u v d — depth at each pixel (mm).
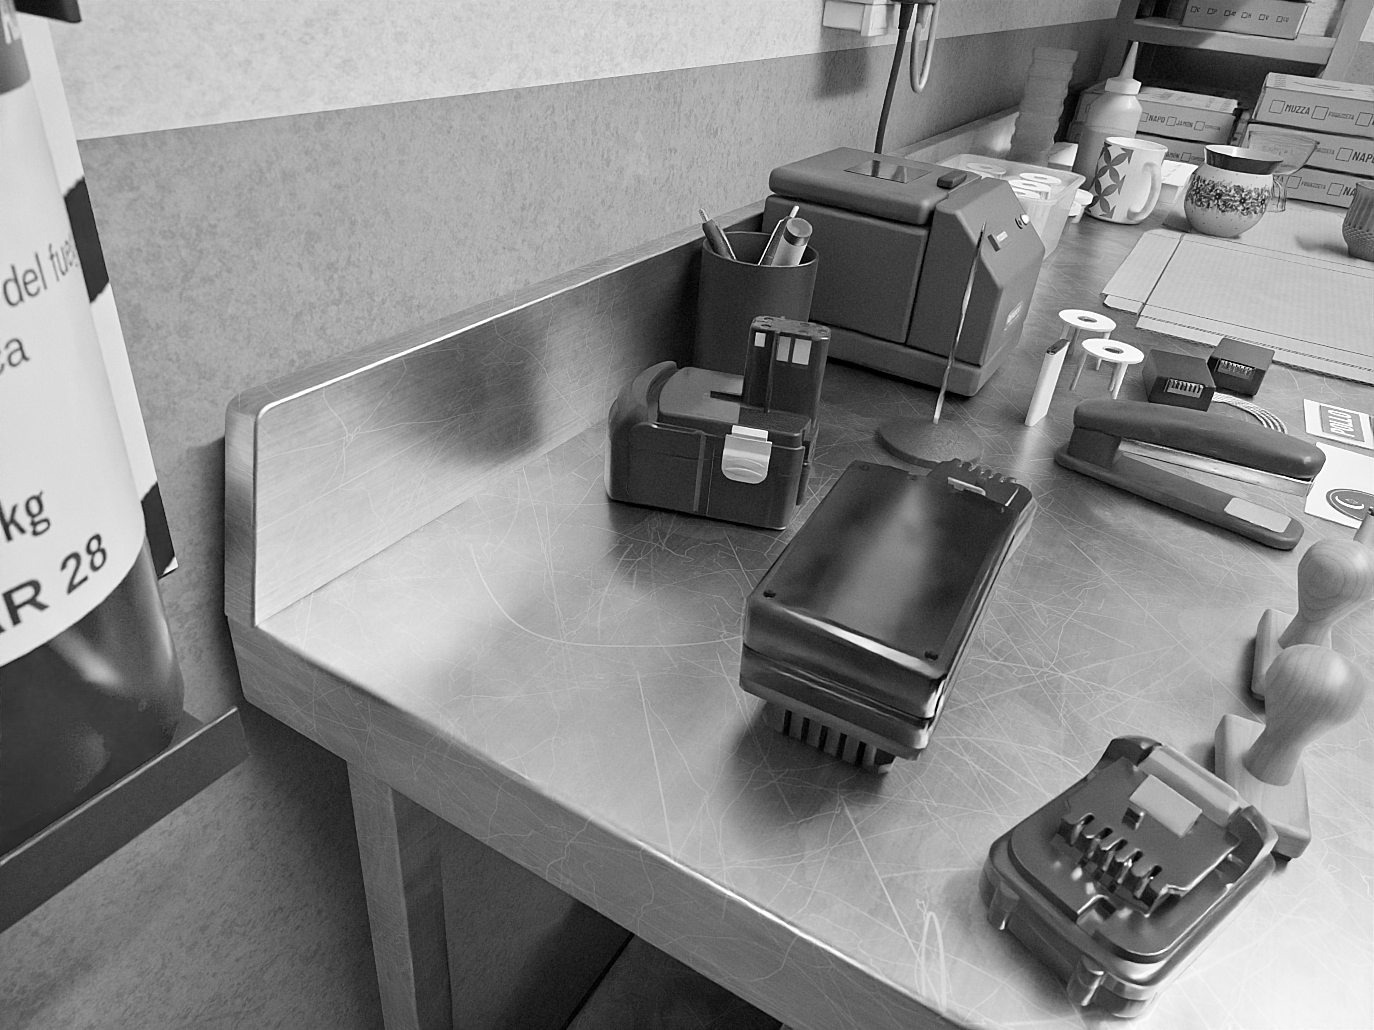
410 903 539
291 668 419
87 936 451
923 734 354
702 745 386
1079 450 621
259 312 419
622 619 451
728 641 444
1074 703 428
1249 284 1045
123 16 330
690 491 523
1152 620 488
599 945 1108
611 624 447
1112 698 433
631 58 592
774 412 520
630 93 603
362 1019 697
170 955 504
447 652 420
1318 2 2127
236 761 296
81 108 329
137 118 346
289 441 405
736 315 634
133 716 267
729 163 748
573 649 429
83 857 258
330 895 611
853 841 351
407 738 394
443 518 511
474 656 419
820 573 376
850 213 691
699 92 674
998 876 324
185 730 303
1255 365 762
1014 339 772
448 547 488
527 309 518
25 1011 435
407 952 557
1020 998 304
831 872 338
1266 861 334
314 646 416
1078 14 1683
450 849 727
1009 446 649
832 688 363
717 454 509
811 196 698
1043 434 670
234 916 537
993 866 324
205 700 466
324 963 631
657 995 983
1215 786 331
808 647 358
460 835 733
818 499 564
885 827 358
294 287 430
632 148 625
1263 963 322
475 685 404
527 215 555
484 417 517
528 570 477
